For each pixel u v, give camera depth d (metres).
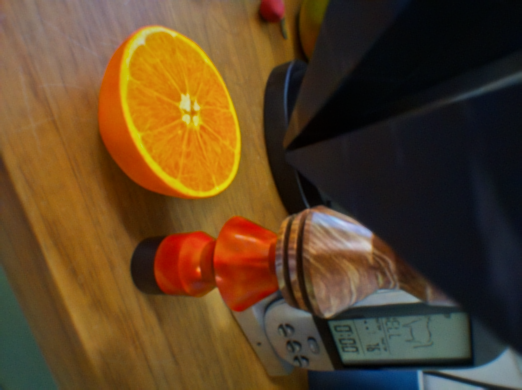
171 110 0.118
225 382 0.174
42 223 0.101
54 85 0.110
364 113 0.051
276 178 0.263
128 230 0.130
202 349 0.161
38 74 0.105
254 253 0.102
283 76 0.269
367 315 0.162
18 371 0.205
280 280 0.092
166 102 0.116
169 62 0.120
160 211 0.147
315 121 0.051
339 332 0.181
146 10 0.156
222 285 0.101
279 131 0.253
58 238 0.104
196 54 0.137
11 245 0.109
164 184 0.110
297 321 0.178
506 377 0.347
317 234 0.088
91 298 0.112
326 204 0.274
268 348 0.198
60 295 0.104
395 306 0.155
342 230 0.089
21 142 0.098
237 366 0.186
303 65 0.321
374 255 0.085
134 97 0.103
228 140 0.150
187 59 0.130
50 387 0.188
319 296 0.086
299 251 0.091
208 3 0.210
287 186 0.263
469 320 0.152
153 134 0.108
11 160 0.095
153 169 0.105
